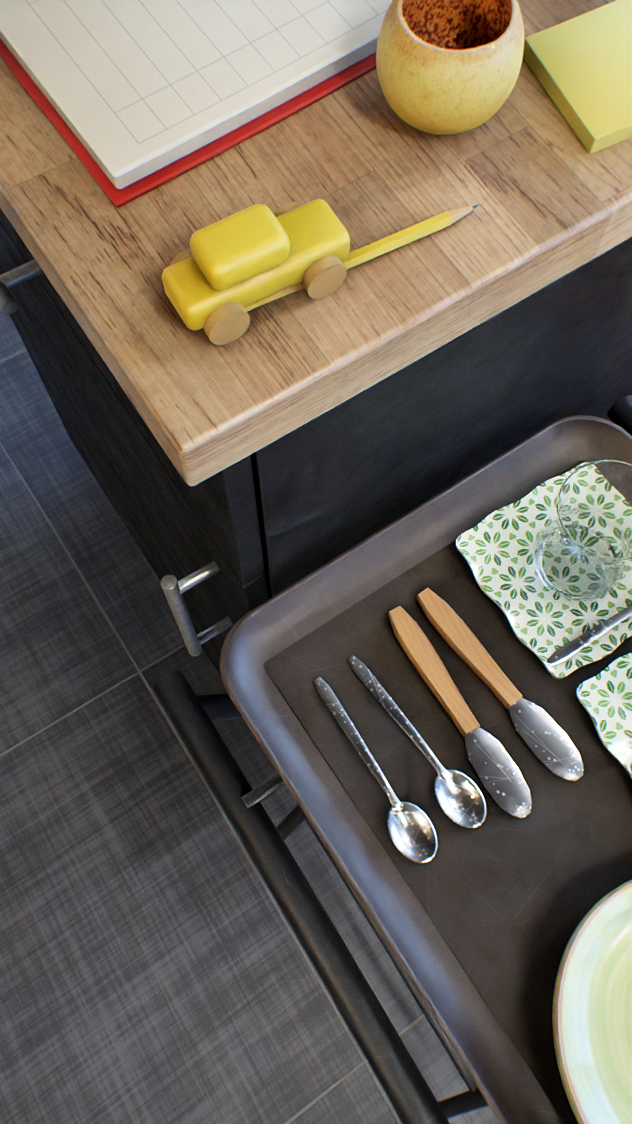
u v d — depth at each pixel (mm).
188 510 686
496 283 488
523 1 549
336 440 533
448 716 607
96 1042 1253
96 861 1333
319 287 466
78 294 476
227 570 672
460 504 659
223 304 448
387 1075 547
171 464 637
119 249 486
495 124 517
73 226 491
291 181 503
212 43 518
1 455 1569
